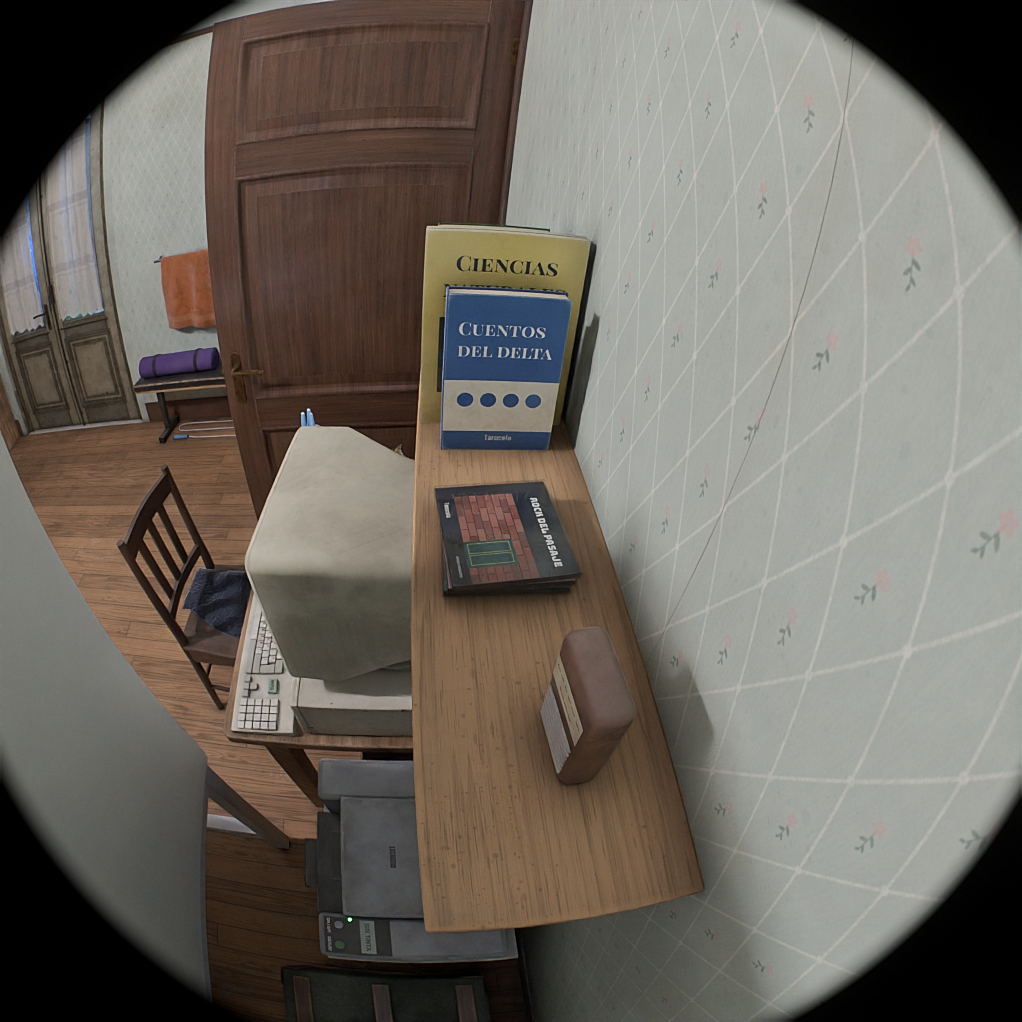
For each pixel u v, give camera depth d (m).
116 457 2.709
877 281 0.176
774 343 0.266
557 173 0.747
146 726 0.655
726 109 0.261
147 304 2.479
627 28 0.384
